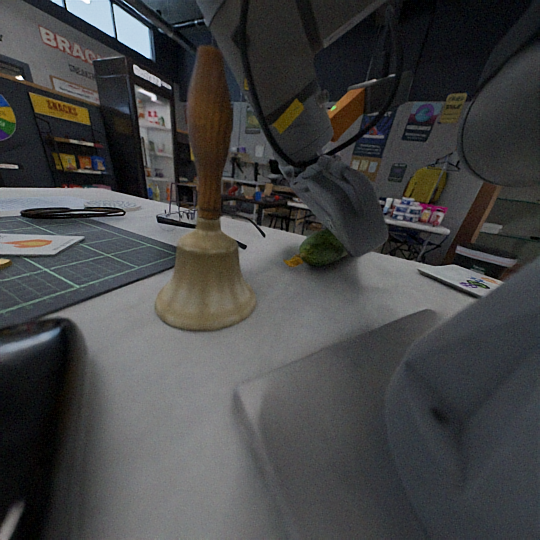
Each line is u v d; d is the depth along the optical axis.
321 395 0.097
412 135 4.008
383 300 0.215
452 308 0.218
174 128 2.805
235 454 0.082
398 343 0.137
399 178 4.320
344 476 0.071
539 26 0.094
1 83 1.871
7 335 0.086
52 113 2.178
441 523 0.057
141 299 0.165
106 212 0.357
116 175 2.797
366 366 0.116
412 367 0.089
